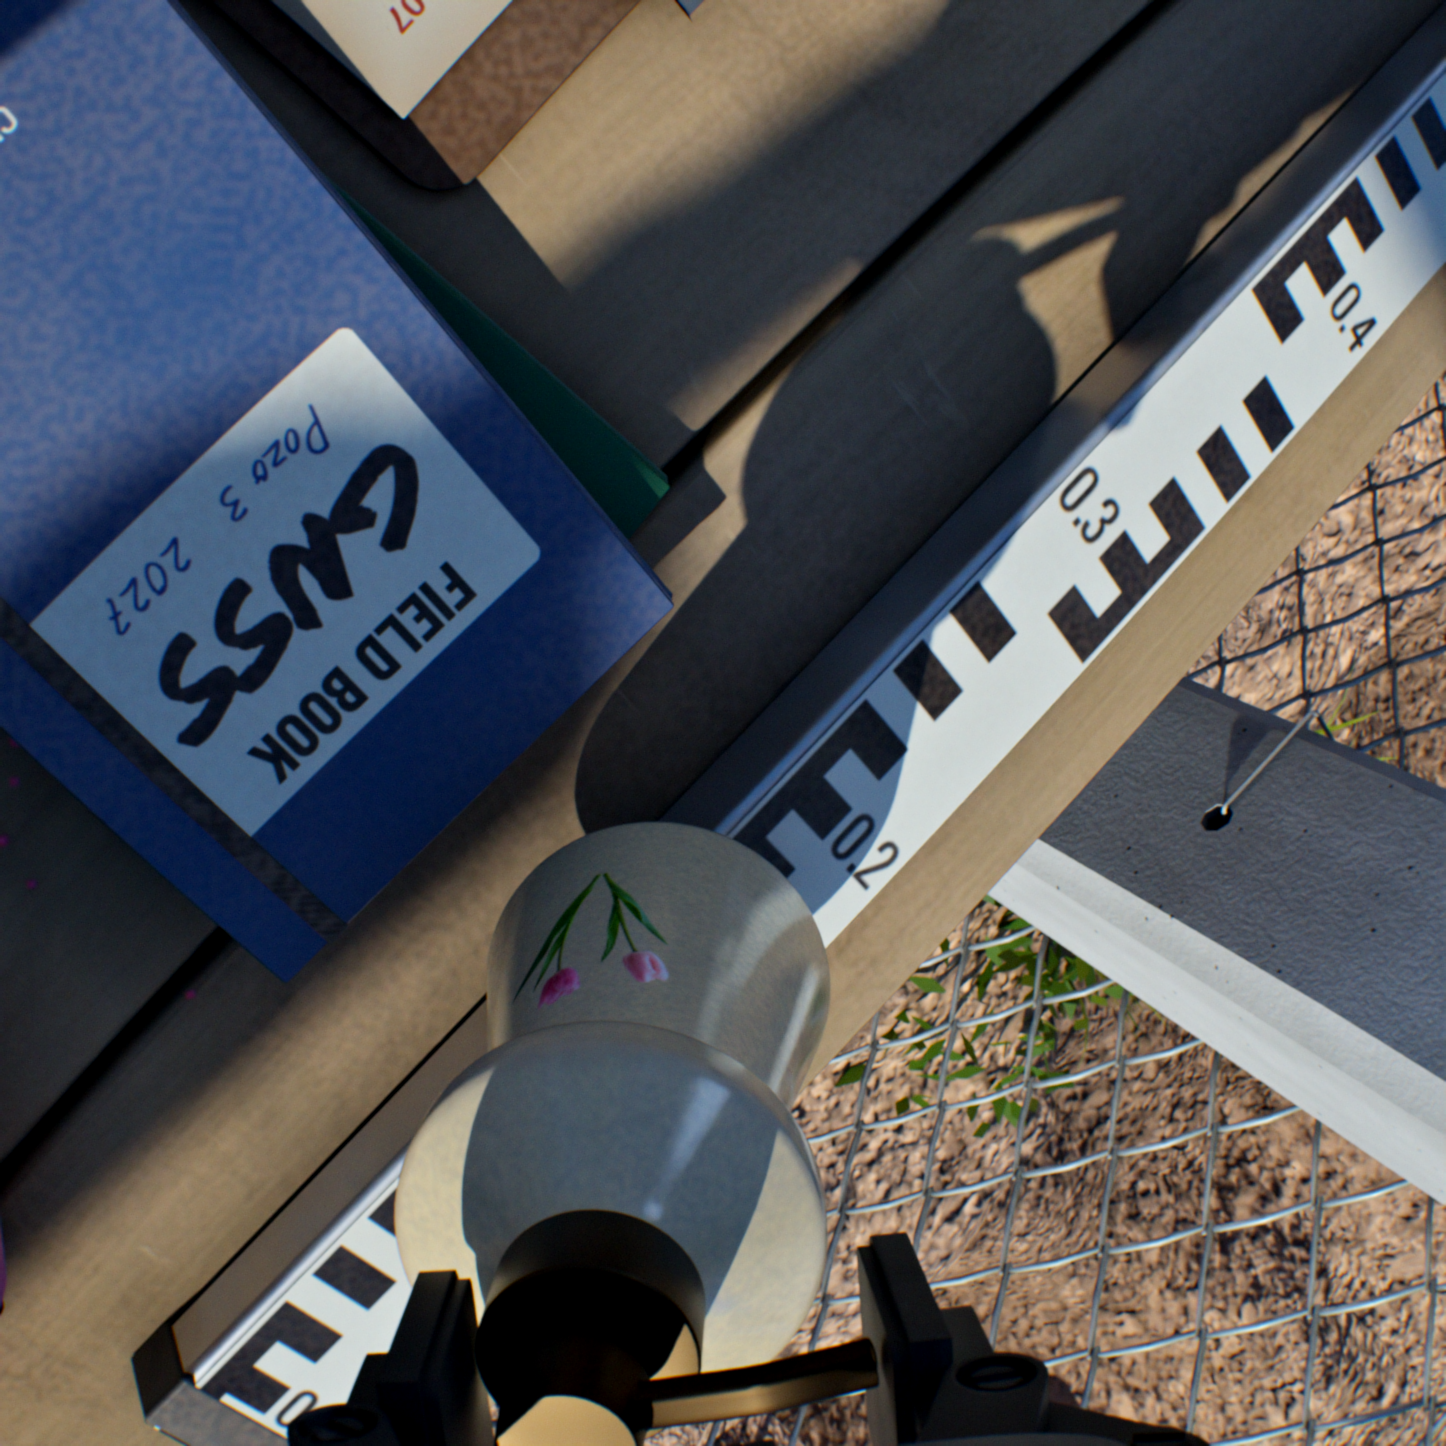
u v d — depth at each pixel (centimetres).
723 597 38.8
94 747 30.7
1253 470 41.6
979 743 40.2
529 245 34.3
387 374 31.1
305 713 32.4
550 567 33.8
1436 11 42.9
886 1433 19.5
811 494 39.0
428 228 33.2
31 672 29.7
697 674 39.1
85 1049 35.1
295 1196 38.5
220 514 30.5
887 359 38.8
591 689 38.1
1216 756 68.3
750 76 35.2
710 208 35.8
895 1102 151.2
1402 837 59.0
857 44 36.0
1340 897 59.0
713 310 36.6
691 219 35.7
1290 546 46.4
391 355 31.0
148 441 29.4
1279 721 68.3
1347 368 42.1
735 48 34.8
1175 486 40.6
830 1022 44.1
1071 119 39.1
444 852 37.6
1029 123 39.3
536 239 34.3
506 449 32.6
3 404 28.0
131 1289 37.3
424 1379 18.2
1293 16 41.1
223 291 29.2
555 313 35.0
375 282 30.4
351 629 32.3
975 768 40.4
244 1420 36.7
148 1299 37.6
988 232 39.0
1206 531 41.5
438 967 38.4
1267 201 41.4
